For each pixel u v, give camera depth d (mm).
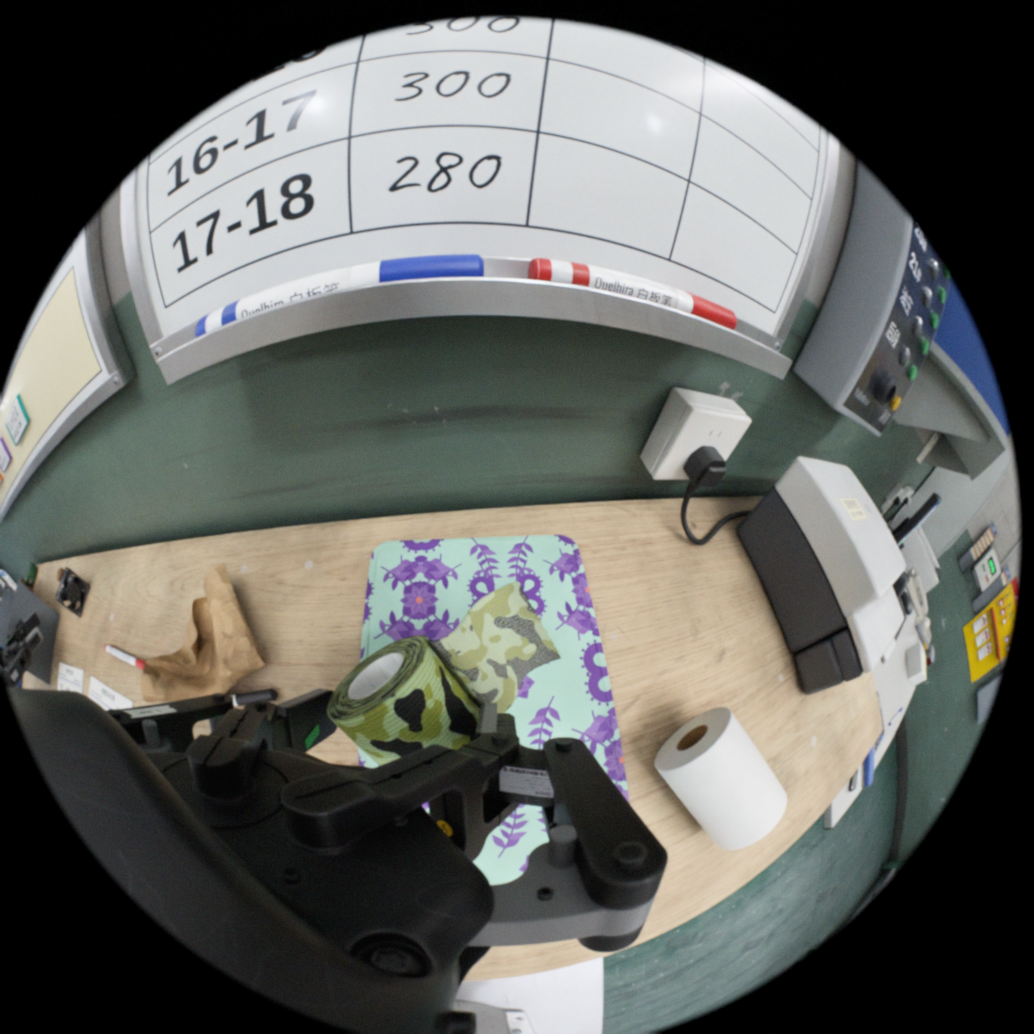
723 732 138
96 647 139
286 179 54
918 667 265
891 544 166
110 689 123
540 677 220
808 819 114
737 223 89
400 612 241
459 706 116
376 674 130
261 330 83
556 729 197
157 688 125
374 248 108
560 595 261
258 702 78
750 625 253
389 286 86
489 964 70
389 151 61
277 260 93
